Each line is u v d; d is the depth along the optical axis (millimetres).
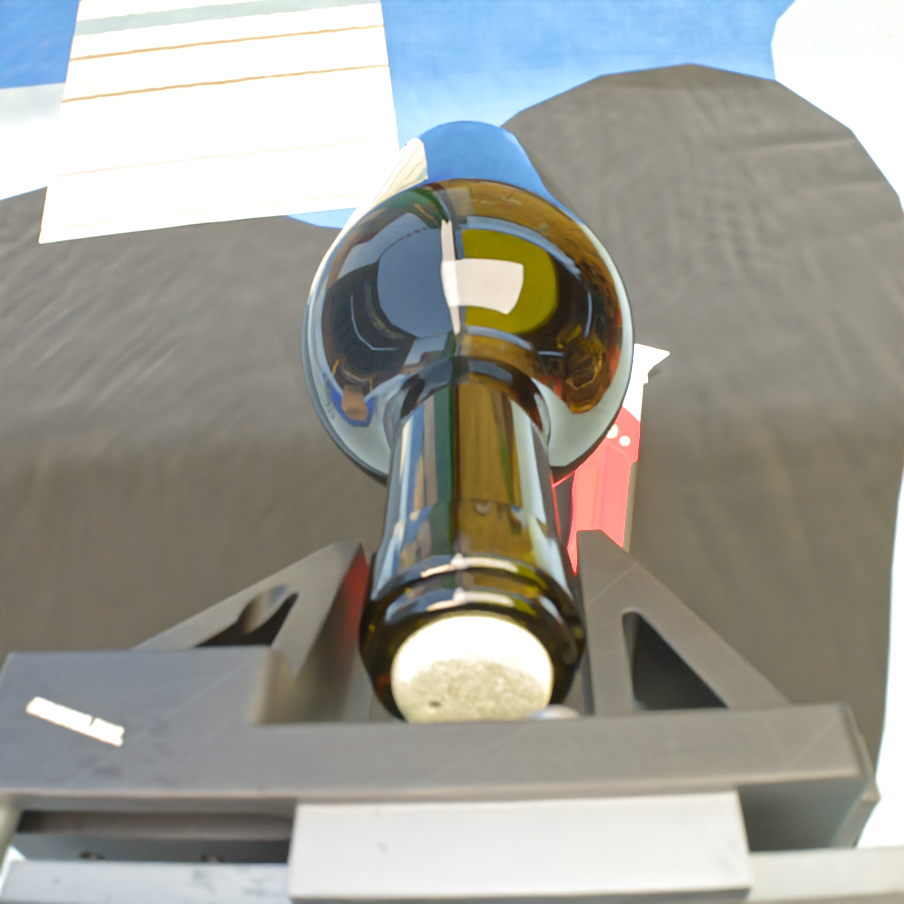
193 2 685
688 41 665
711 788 72
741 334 557
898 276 575
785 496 512
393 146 620
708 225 592
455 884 69
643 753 74
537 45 663
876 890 70
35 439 529
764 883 72
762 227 591
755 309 564
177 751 78
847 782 71
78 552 500
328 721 104
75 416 535
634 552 499
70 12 685
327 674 105
